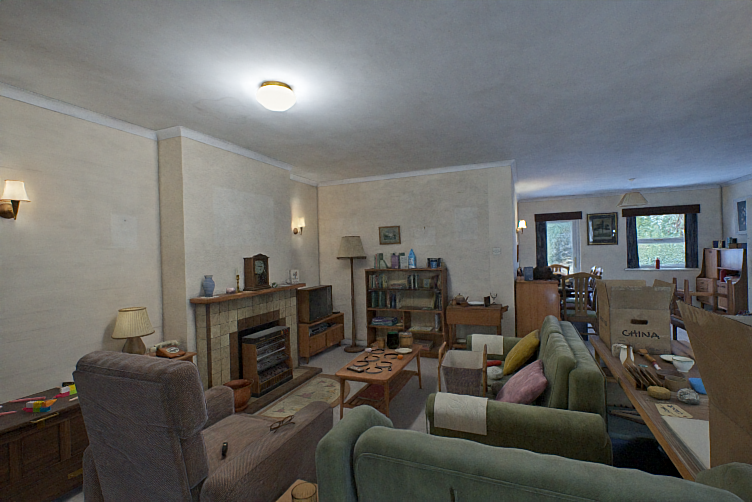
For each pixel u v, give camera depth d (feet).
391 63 6.788
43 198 7.807
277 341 12.614
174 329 10.098
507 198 14.648
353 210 17.374
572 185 21.076
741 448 2.524
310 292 14.973
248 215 12.232
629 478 1.782
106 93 7.687
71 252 8.263
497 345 9.996
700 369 2.929
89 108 8.426
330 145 11.869
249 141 11.212
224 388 7.040
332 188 17.810
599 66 7.126
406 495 2.100
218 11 5.208
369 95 8.152
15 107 7.413
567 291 16.924
